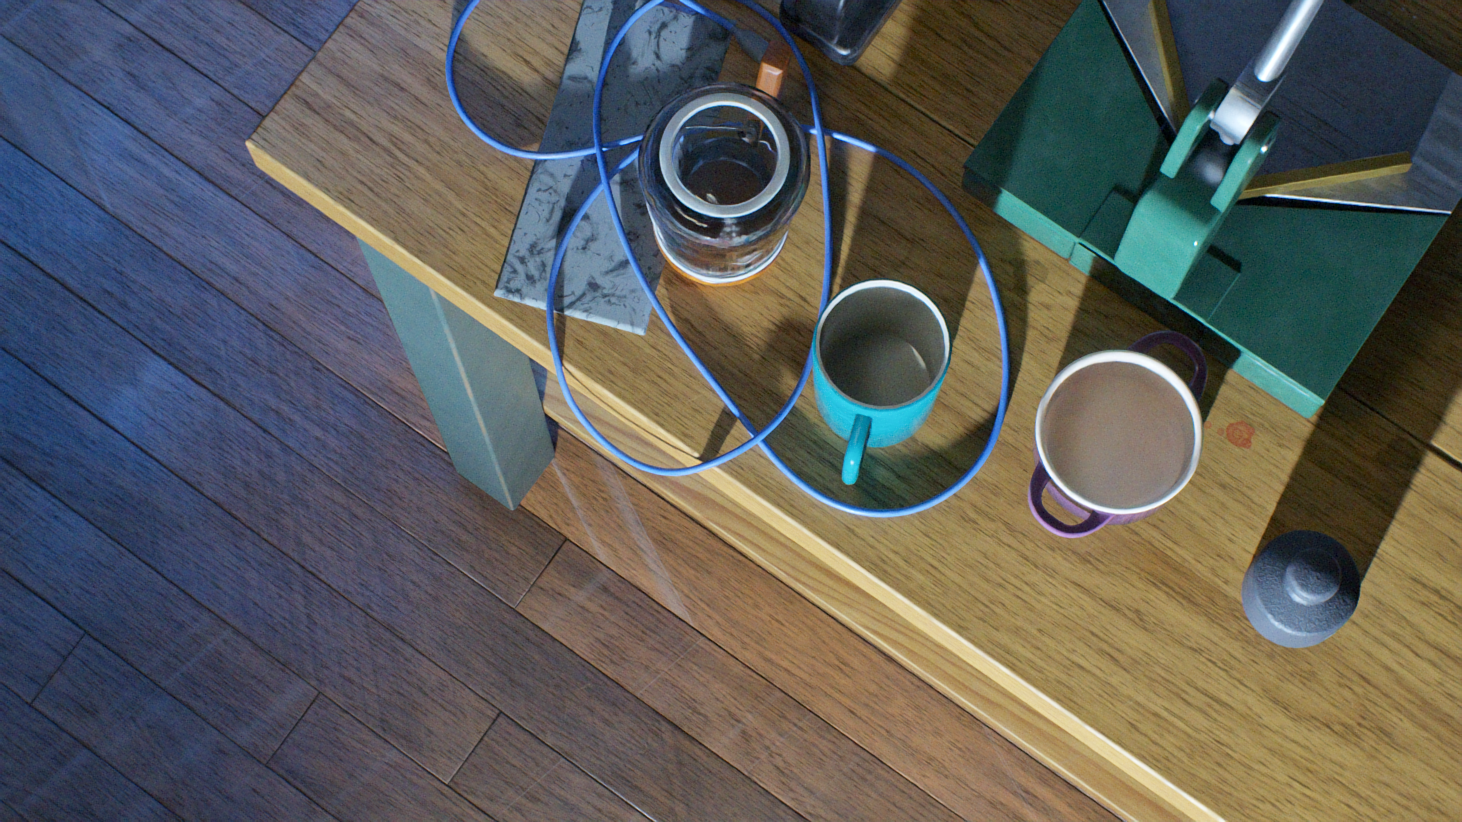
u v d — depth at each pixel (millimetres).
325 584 2509
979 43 1701
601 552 2515
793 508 1621
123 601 2506
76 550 2520
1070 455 1620
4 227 2607
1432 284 1655
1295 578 1540
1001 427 1630
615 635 2493
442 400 2238
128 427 2552
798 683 2480
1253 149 1462
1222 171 1517
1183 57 1643
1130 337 1647
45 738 2473
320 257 2596
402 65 1701
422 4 1712
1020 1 1709
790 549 2350
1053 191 1621
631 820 2447
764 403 1638
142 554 2518
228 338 2575
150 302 2585
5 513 2530
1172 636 1597
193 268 2594
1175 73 1625
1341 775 1574
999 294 1656
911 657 2323
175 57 2653
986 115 1688
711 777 2457
